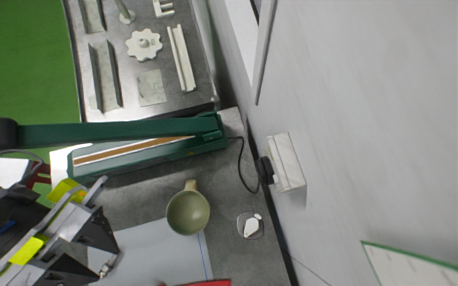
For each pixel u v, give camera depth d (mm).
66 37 1916
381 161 183
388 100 161
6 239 313
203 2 1338
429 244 166
